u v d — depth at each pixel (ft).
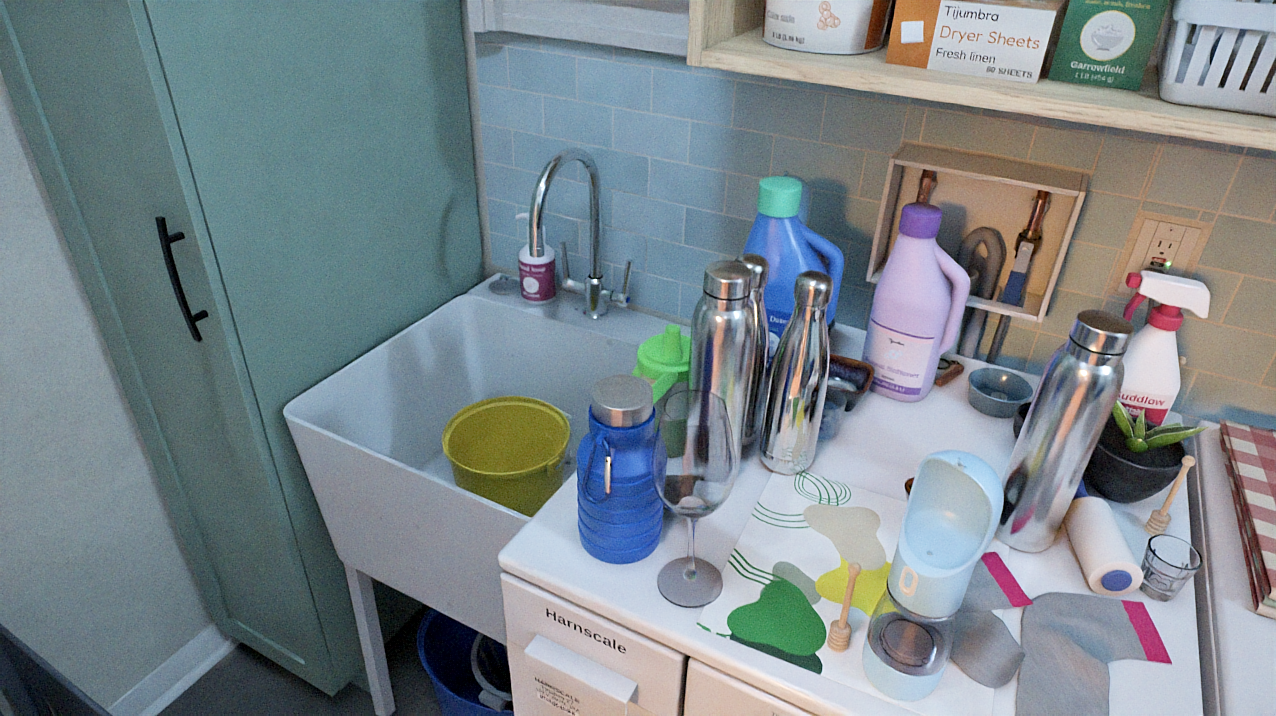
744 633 2.592
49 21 3.488
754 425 3.351
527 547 2.896
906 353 3.594
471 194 5.353
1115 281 3.825
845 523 3.032
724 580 2.780
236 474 4.675
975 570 2.836
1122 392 3.238
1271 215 3.404
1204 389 3.854
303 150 4.056
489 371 5.610
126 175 3.761
